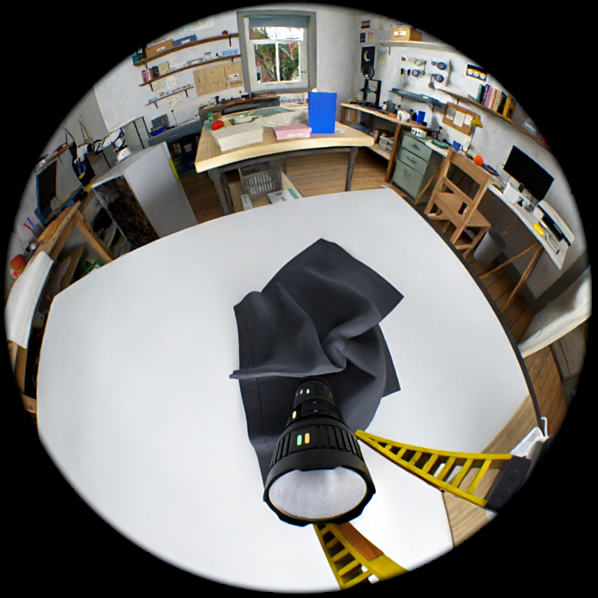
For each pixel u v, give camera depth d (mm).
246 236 442
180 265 406
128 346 307
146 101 1404
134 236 1263
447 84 916
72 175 946
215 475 204
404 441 224
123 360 291
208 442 232
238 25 875
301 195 1524
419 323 321
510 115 531
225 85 1723
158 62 960
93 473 152
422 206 1829
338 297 319
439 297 347
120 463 185
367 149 2731
